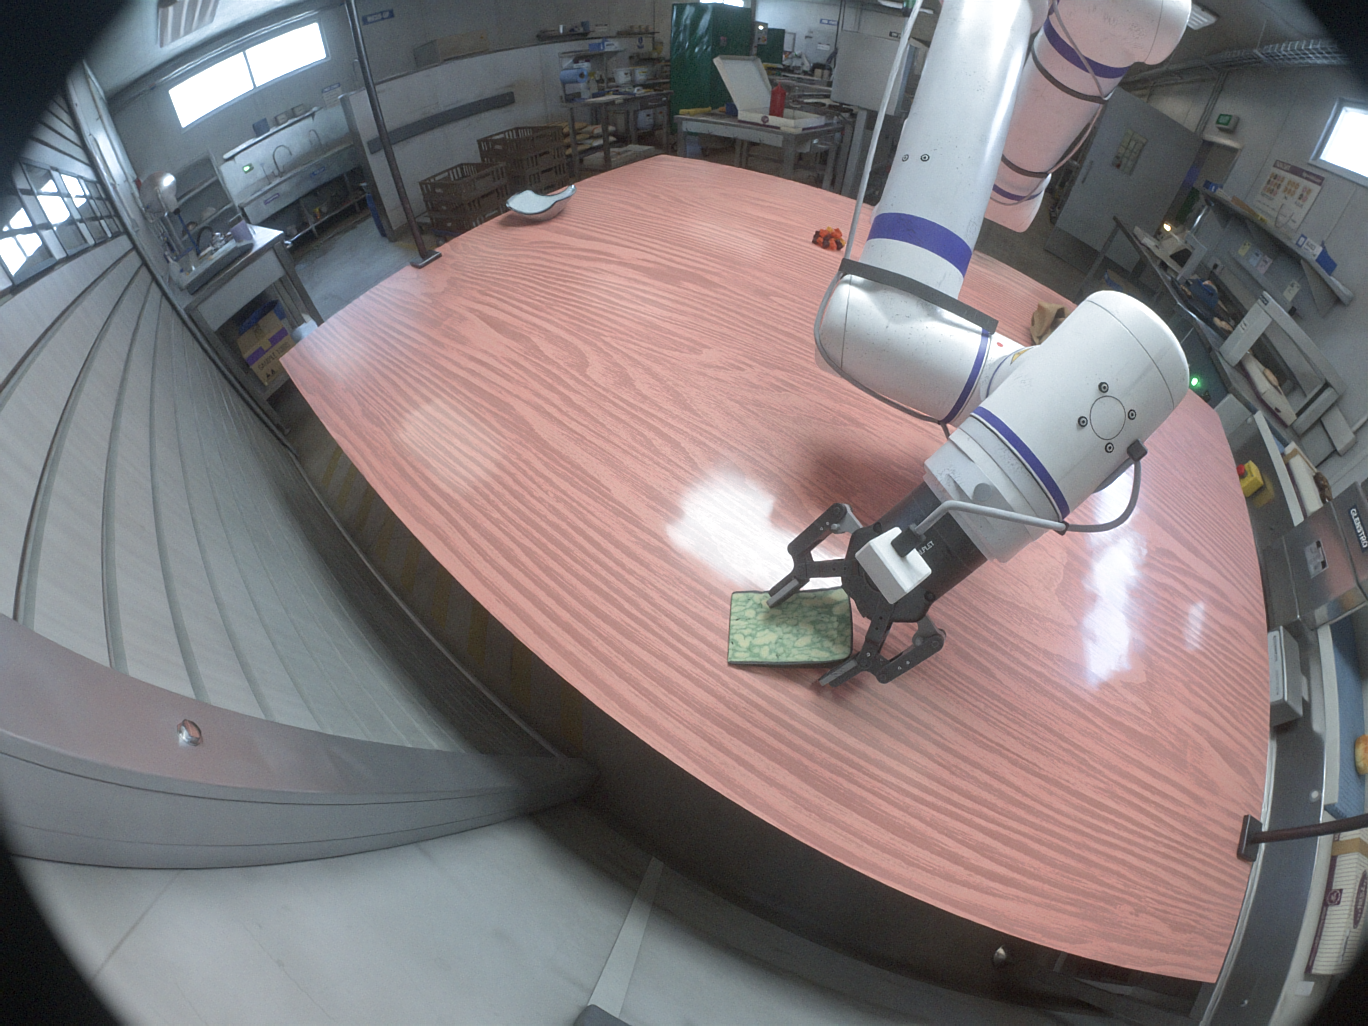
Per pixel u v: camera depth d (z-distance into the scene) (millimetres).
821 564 330
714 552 421
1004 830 282
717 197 922
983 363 307
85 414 141
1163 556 439
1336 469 562
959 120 244
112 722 62
